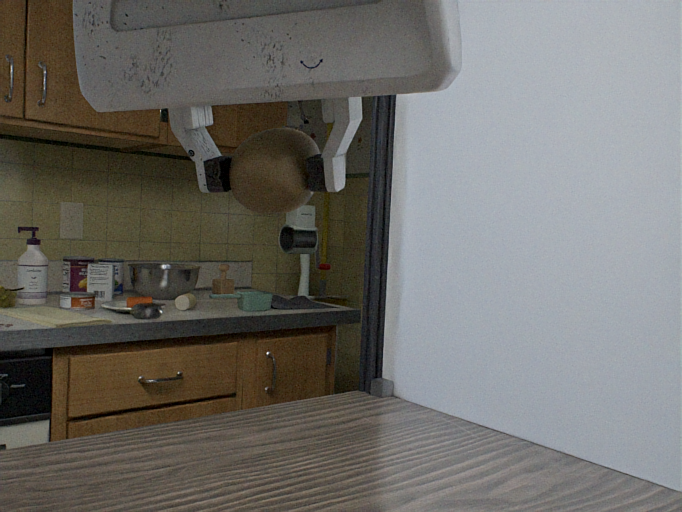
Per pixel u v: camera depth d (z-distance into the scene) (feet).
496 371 3.015
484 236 3.075
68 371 4.503
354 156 8.514
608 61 2.595
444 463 2.547
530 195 2.877
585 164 2.670
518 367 2.919
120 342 4.770
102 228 6.577
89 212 6.481
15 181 6.021
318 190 1.053
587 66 2.666
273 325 5.519
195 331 5.039
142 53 1.042
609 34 2.593
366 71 0.931
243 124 6.299
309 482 2.293
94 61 1.076
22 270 5.383
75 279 6.041
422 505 2.143
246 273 7.657
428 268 3.358
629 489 2.367
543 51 2.830
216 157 1.138
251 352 5.527
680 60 2.377
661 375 2.422
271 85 0.985
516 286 2.931
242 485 2.239
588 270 2.656
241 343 5.456
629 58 2.527
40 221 6.186
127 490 2.153
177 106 1.059
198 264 7.238
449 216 3.248
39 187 6.160
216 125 6.108
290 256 8.141
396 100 3.555
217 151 1.145
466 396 3.154
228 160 1.123
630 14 2.526
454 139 3.226
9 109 4.948
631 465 2.509
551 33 2.800
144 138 5.726
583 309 2.672
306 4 0.940
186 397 5.080
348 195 8.600
